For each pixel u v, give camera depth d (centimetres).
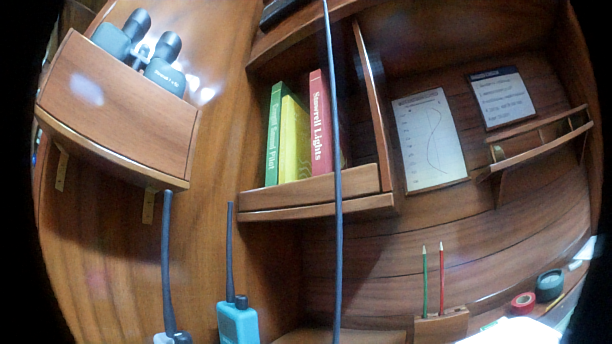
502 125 27.8
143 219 15.9
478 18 23.8
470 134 33.3
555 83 15.6
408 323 29.8
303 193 25.6
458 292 26.2
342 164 36.5
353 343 28.6
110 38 8.0
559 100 14.8
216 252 26.0
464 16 25.0
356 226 43.1
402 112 43.5
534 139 21.7
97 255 8.0
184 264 20.2
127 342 6.8
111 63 8.1
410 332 27.4
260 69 42.3
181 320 16.3
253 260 32.8
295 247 45.9
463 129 34.6
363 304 36.5
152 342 10.5
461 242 29.3
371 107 23.4
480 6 21.0
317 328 37.1
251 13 44.0
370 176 21.4
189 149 17.4
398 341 25.5
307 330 36.1
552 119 13.4
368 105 49.7
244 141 37.0
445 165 35.0
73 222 5.4
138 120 11.8
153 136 13.3
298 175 35.1
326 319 39.5
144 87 12.3
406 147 41.0
